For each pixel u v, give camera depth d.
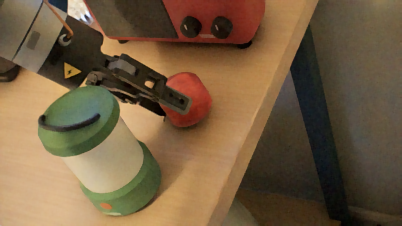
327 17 0.908
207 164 0.620
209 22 0.699
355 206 1.376
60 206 0.648
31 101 0.806
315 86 0.949
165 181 0.623
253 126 0.646
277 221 1.354
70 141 0.511
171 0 0.693
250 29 0.700
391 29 0.876
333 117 1.119
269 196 1.410
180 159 0.638
